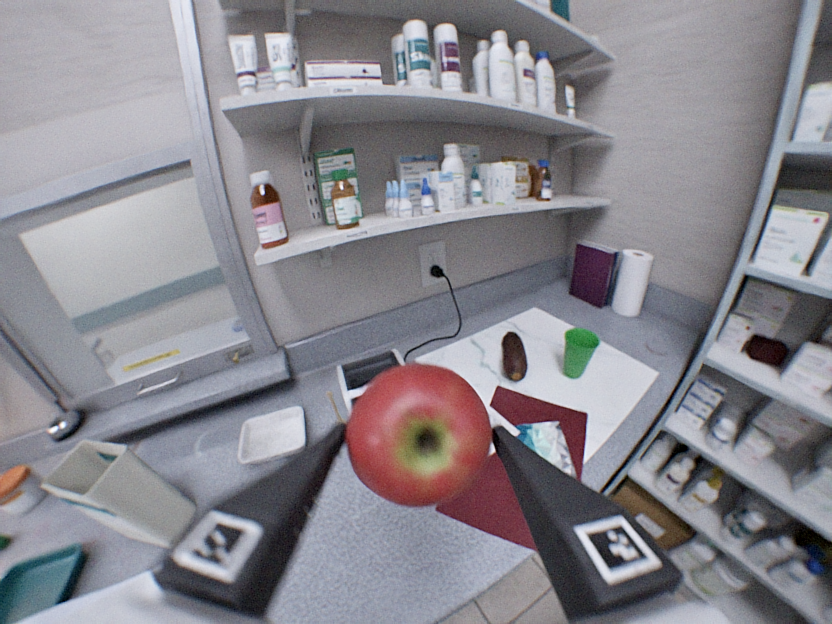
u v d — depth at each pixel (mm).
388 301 735
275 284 566
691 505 494
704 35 342
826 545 249
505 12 395
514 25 444
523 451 89
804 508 253
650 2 394
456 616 634
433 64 461
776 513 357
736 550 370
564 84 718
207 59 307
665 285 709
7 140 179
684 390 495
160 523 243
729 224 475
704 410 491
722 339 456
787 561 278
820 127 178
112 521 207
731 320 428
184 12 235
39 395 315
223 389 479
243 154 424
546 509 58
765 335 403
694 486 499
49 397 312
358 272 660
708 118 426
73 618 130
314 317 646
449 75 390
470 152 601
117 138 282
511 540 286
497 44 404
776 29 229
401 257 702
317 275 610
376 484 88
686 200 565
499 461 408
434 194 501
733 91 350
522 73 457
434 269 740
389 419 93
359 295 686
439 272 732
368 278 680
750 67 299
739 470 377
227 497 54
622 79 574
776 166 236
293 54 371
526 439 438
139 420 388
